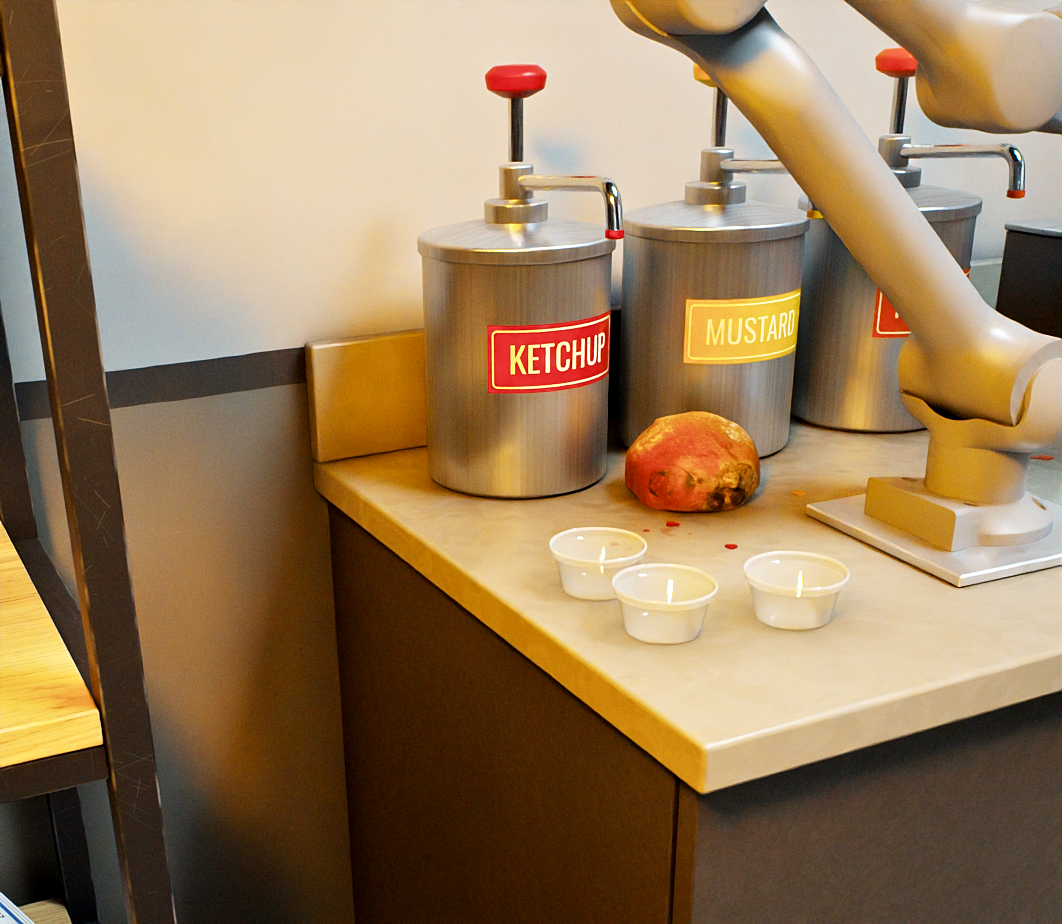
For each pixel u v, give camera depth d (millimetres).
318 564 1189
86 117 975
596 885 839
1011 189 1035
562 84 1120
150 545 1116
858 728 715
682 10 681
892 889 812
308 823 1286
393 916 1230
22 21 581
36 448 1047
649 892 778
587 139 1148
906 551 887
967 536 883
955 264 829
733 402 1072
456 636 964
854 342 1136
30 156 602
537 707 865
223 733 1211
